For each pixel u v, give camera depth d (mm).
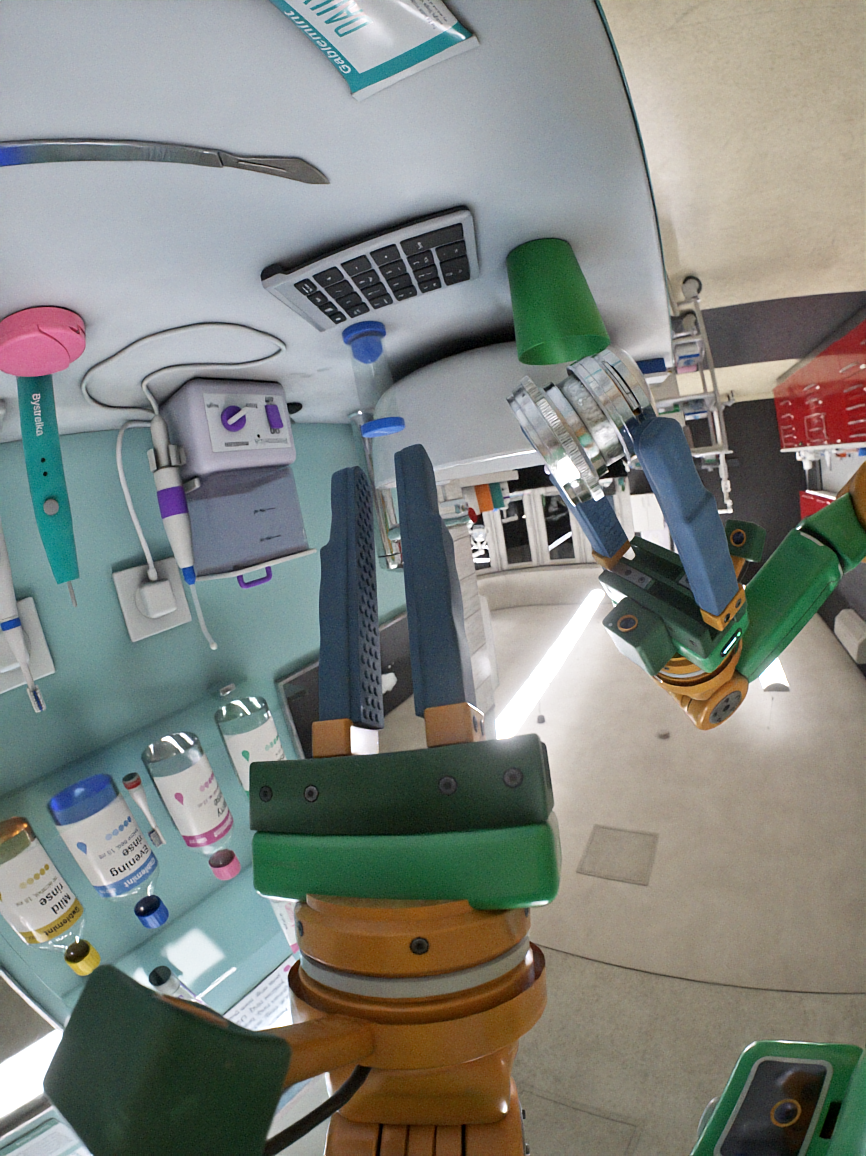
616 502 6718
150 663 465
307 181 146
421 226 192
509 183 166
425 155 141
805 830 1703
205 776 414
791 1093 101
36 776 341
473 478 1228
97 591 417
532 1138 630
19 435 328
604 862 2135
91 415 361
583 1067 830
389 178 156
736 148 586
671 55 357
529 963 80
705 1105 536
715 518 139
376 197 170
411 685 864
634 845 2182
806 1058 120
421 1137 56
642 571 224
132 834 353
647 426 125
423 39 72
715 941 1367
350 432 762
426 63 85
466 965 71
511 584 7792
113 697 425
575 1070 828
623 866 2057
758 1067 141
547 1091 781
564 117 114
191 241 170
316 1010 67
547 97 103
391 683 811
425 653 118
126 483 413
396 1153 52
